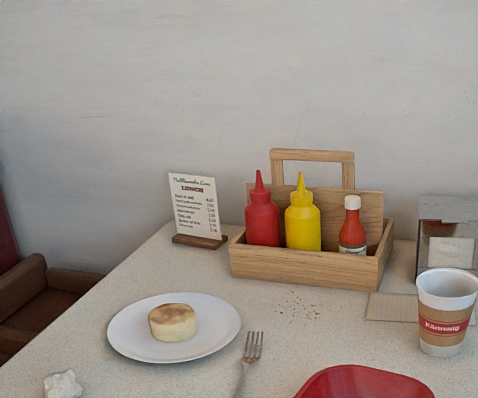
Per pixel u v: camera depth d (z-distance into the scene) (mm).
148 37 1177
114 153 1335
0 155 1458
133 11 1161
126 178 1355
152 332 911
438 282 842
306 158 1020
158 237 1272
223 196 1289
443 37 988
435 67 1016
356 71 1069
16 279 1359
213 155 1251
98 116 1304
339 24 1040
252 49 1117
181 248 1216
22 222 1538
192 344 896
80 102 1303
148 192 1352
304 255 1019
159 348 891
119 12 1172
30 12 1241
